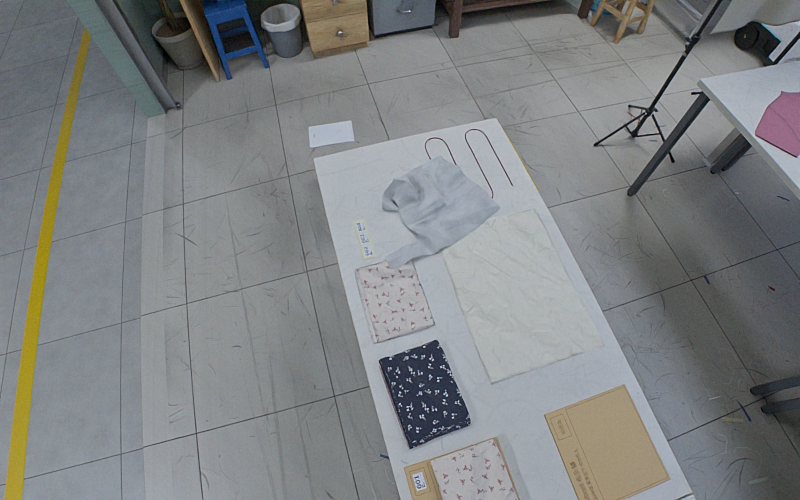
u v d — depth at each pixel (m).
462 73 2.619
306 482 1.517
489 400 0.946
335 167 1.278
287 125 2.407
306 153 2.298
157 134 2.400
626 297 1.871
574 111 2.456
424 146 1.316
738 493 1.463
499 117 2.425
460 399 0.930
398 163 1.283
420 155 1.298
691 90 2.568
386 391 0.958
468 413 0.915
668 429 1.588
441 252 1.133
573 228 2.052
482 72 2.625
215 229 2.065
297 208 2.120
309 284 1.919
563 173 2.221
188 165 2.274
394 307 1.054
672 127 2.400
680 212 2.098
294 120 2.426
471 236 1.155
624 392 0.944
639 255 1.976
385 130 2.378
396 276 1.086
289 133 2.375
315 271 1.949
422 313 1.044
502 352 0.997
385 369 0.963
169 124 2.438
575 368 0.977
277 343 1.784
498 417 0.927
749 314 1.818
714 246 1.997
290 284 1.918
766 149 1.320
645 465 0.865
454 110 2.453
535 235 1.156
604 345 1.003
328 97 2.517
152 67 2.197
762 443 1.547
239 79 2.624
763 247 1.992
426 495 0.847
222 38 2.855
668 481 0.850
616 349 0.998
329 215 1.193
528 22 2.909
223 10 2.262
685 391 1.658
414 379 0.955
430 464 0.878
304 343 1.784
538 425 0.916
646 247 1.997
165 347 1.770
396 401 0.935
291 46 2.640
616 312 1.836
